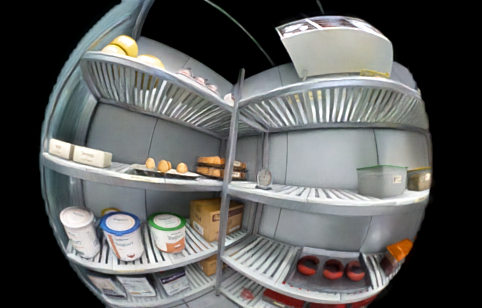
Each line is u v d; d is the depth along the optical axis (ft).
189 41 1.589
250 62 2.535
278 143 2.278
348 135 1.212
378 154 0.706
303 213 1.640
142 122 1.667
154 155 1.958
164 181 0.995
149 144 1.855
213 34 1.461
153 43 1.144
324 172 1.520
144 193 1.731
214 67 2.852
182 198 2.471
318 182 1.573
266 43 1.669
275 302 0.613
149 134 1.834
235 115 1.557
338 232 1.027
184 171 1.394
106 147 1.046
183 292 0.796
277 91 1.123
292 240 1.610
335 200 0.586
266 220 2.135
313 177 1.659
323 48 0.745
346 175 1.196
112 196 1.107
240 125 2.529
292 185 1.926
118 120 1.203
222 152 3.370
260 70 2.838
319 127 1.603
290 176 1.989
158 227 1.024
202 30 1.275
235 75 3.257
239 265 1.087
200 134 2.888
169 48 1.597
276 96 1.148
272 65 2.489
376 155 0.742
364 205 0.368
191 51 2.004
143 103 1.390
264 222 2.155
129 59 0.395
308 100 1.125
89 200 0.597
